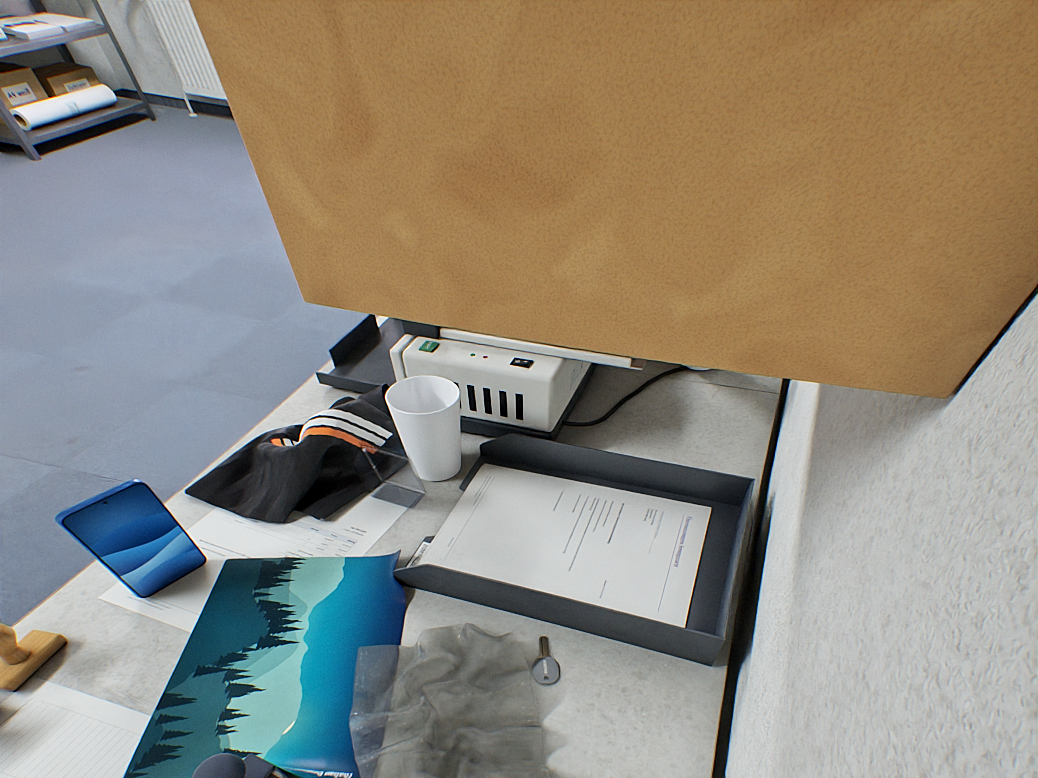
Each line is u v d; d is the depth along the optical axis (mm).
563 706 622
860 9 222
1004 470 242
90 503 613
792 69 236
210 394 2246
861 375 315
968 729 215
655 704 623
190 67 4089
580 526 780
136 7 4086
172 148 3951
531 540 764
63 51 4154
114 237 3110
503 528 779
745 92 245
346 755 592
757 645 599
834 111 241
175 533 699
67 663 670
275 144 319
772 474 860
